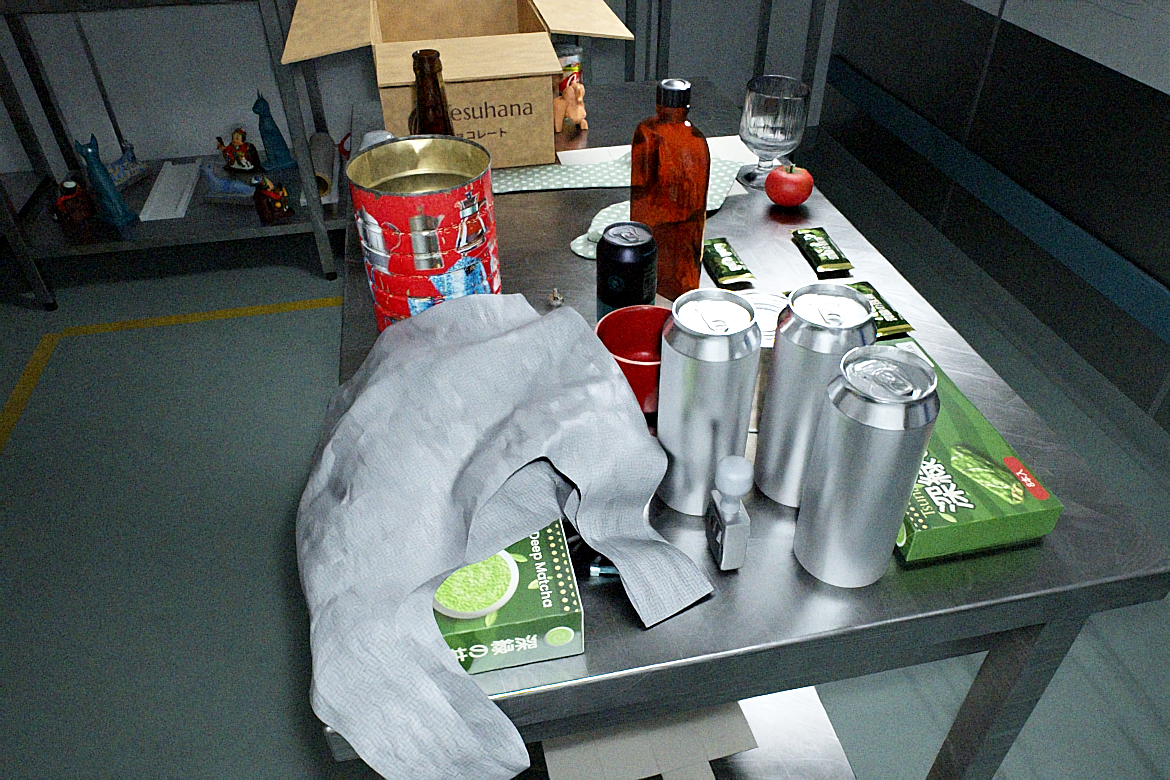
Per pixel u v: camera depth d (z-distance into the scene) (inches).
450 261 29.35
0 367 87.20
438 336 29.34
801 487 24.11
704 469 23.24
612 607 22.30
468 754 19.46
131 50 102.52
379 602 19.91
